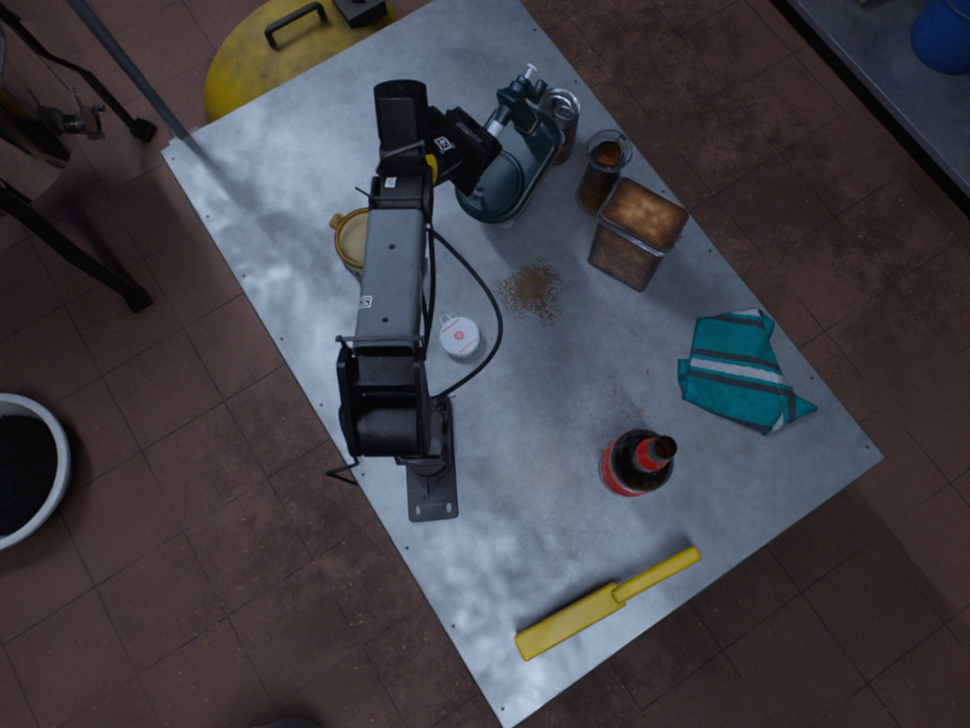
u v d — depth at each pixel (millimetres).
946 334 1946
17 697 1736
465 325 1104
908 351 1935
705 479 1065
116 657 1757
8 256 2040
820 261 2006
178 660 1753
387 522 1054
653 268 1041
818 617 1761
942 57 1882
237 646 1760
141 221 2064
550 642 951
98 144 2131
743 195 2062
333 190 1198
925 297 1975
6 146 1463
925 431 1878
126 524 1840
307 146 1220
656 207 990
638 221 985
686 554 964
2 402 1808
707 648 1745
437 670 1739
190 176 1208
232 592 1793
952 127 1887
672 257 1159
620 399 1098
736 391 1085
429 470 1007
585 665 1000
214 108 1586
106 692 1736
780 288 1987
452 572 1034
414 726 1708
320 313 1141
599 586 1027
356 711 1718
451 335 1099
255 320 1981
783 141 2107
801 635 1751
